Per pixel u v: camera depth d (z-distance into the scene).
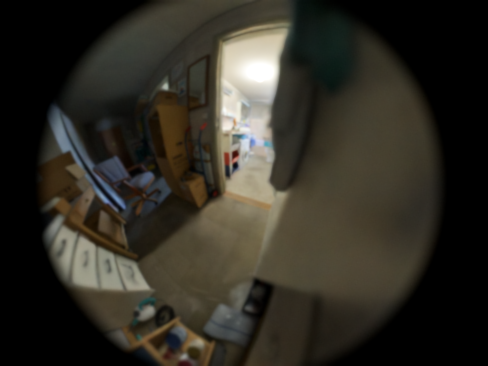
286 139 0.322
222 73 0.452
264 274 0.304
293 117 0.259
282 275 0.173
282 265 0.210
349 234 0.059
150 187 1.300
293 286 0.103
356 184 0.069
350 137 0.078
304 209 0.237
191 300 0.245
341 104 0.077
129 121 1.322
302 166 0.336
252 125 3.198
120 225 0.429
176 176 0.915
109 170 0.379
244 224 0.912
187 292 0.289
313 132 0.239
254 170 2.064
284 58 0.095
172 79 0.492
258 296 0.315
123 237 0.354
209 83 0.491
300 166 0.362
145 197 0.888
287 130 0.274
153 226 0.694
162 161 0.823
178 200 1.124
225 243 0.716
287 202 0.447
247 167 2.191
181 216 0.907
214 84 0.482
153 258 0.417
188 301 0.232
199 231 0.789
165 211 0.919
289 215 0.356
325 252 0.088
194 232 0.769
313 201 0.197
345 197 0.089
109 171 0.380
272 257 0.333
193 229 0.796
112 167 0.425
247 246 0.701
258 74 0.786
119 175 0.531
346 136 0.088
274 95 0.205
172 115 0.591
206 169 1.053
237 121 2.113
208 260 0.557
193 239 0.702
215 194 1.222
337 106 0.091
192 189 0.880
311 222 0.175
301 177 0.329
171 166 0.813
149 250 0.461
